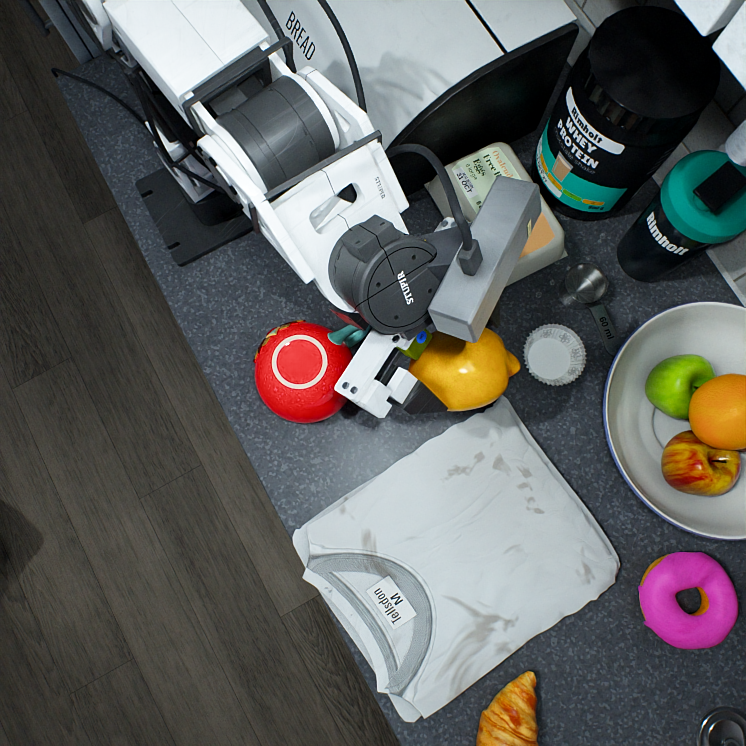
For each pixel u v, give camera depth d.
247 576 1.535
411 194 0.760
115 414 1.619
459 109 0.626
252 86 0.384
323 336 0.635
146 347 1.656
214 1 0.352
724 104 0.612
